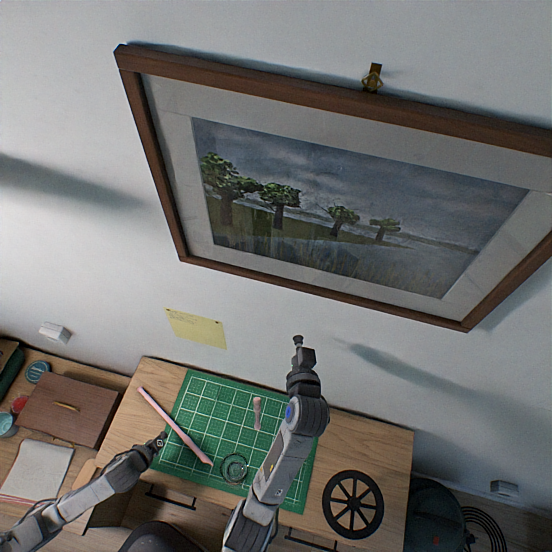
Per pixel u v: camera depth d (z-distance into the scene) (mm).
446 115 392
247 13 378
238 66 418
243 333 1033
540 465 1307
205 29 401
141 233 753
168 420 1264
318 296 778
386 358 932
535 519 1892
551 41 336
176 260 805
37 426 1466
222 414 1294
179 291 921
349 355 973
